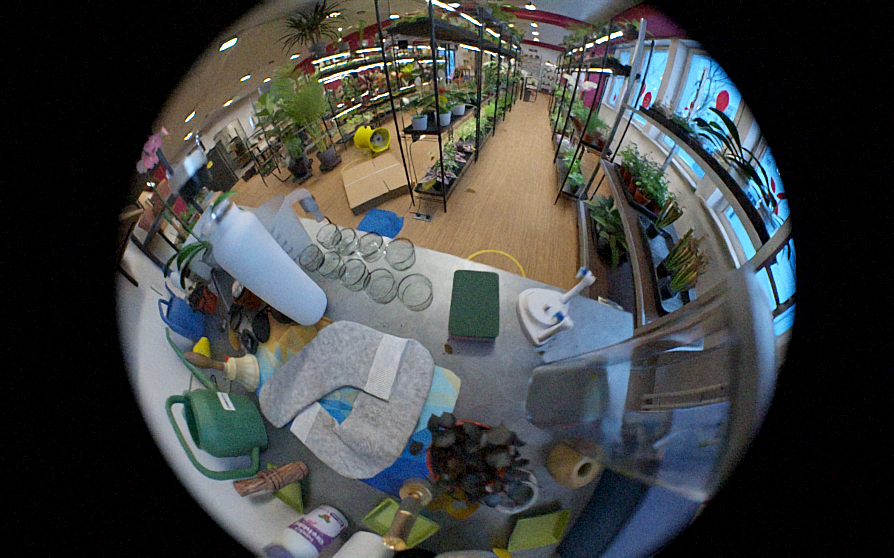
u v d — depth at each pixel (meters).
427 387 0.224
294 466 0.131
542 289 0.279
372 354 0.238
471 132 1.876
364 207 1.618
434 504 0.139
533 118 3.117
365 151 2.351
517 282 0.300
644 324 0.453
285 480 0.095
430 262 0.321
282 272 0.180
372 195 1.611
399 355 0.237
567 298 0.251
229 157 3.804
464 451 0.148
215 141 2.425
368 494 0.145
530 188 1.762
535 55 4.231
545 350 0.249
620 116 0.651
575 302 0.280
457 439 0.154
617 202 0.768
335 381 0.223
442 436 0.136
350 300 0.292
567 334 0.257
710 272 0.496
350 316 0.279
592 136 1.035
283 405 0.193
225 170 2.602
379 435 0.188
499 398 0.222
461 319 0.243
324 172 2.172
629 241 0.636
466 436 0.155
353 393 0.223
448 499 0.147
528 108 3.642
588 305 0.276
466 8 0.447
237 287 0.230
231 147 2.916
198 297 0.232
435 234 1.483
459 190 1.738
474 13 0.574
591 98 2.332
